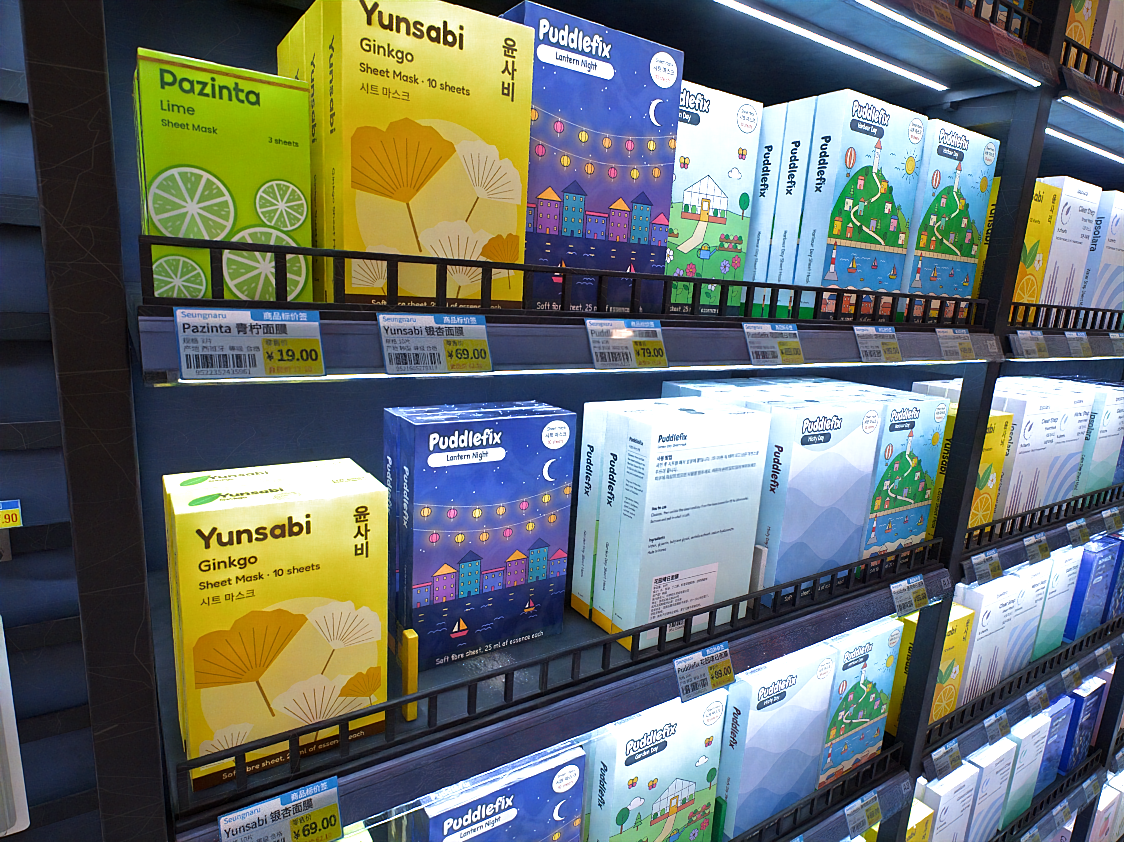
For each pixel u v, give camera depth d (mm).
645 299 576
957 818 1147
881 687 889
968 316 783
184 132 365
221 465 732
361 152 392
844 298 675
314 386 769
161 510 709
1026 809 1299
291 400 759
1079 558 1249
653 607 613
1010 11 699
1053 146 1090
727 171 670
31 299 614
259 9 664
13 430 611
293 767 432
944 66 757
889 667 890
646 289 574
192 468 717
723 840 779
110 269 316
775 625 685
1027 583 1130
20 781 504
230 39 656
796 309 610
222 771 426
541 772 578
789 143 668
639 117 533
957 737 1006
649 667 592
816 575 719
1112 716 1479
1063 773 1451
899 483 809
